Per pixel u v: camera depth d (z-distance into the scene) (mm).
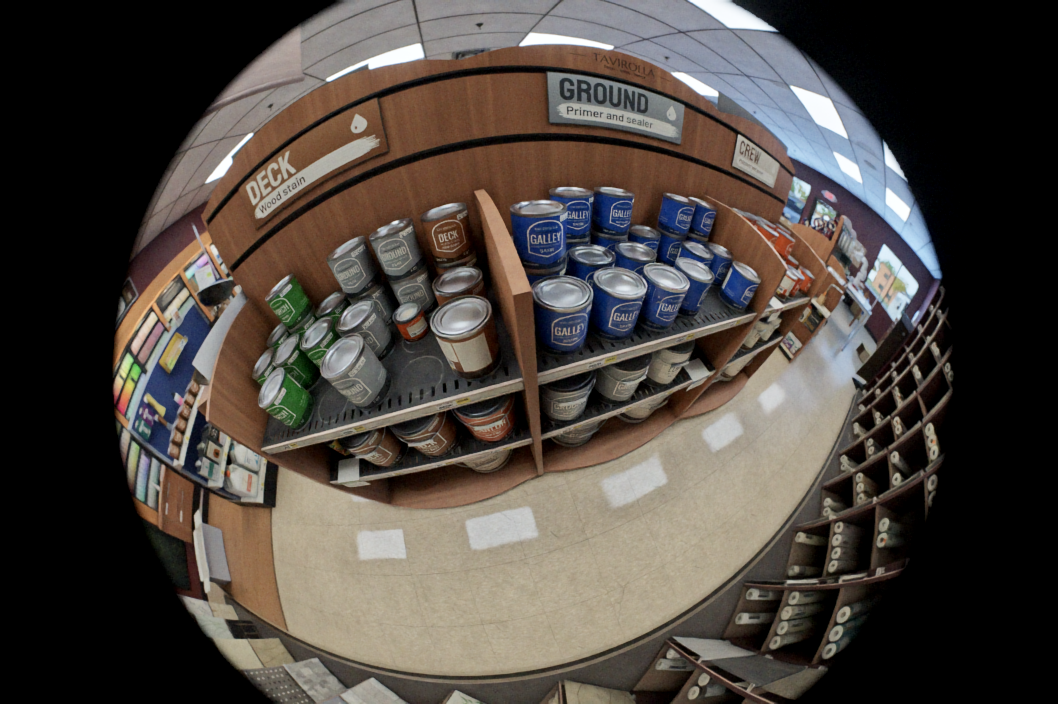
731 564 705
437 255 480
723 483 995
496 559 898
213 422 199
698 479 1039
